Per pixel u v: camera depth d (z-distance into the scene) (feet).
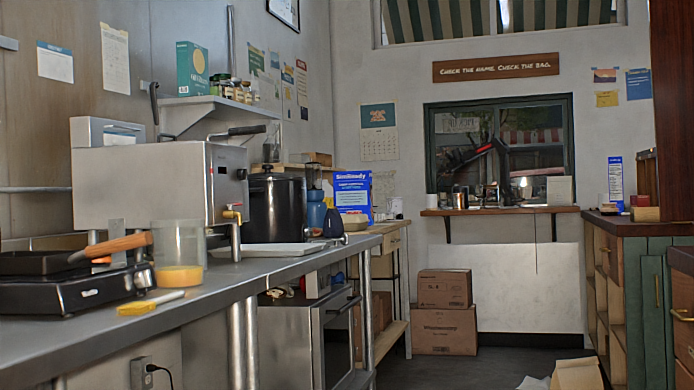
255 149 11.203
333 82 15.948
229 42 10.300
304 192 8.107
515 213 13.974
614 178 11.829
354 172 12.362
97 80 7.049
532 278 14.851
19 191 5.827
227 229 9.464
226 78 9.058
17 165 5.898
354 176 12.363
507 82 14.938
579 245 14.599
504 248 14.994
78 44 6.770
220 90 8.634
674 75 8.880
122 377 7.335
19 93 5.954
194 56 8.097
